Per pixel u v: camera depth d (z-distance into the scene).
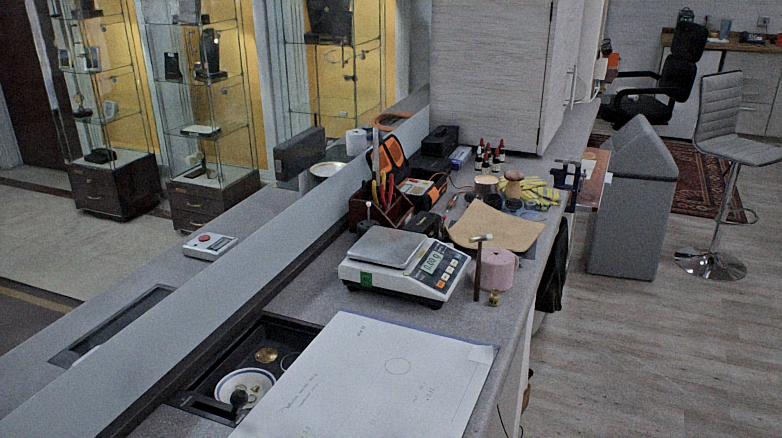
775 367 2.556
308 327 1.184
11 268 3.334
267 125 3.601
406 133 1.944
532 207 1.671
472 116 2.066
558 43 1.947
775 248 3.543
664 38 5.197
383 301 1.259
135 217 3.945
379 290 1.259
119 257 3.452
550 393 2.422
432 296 1.207
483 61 1.971
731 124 3.188
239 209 1.683
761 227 3.801
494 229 1.557
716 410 2.325
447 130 2.057
